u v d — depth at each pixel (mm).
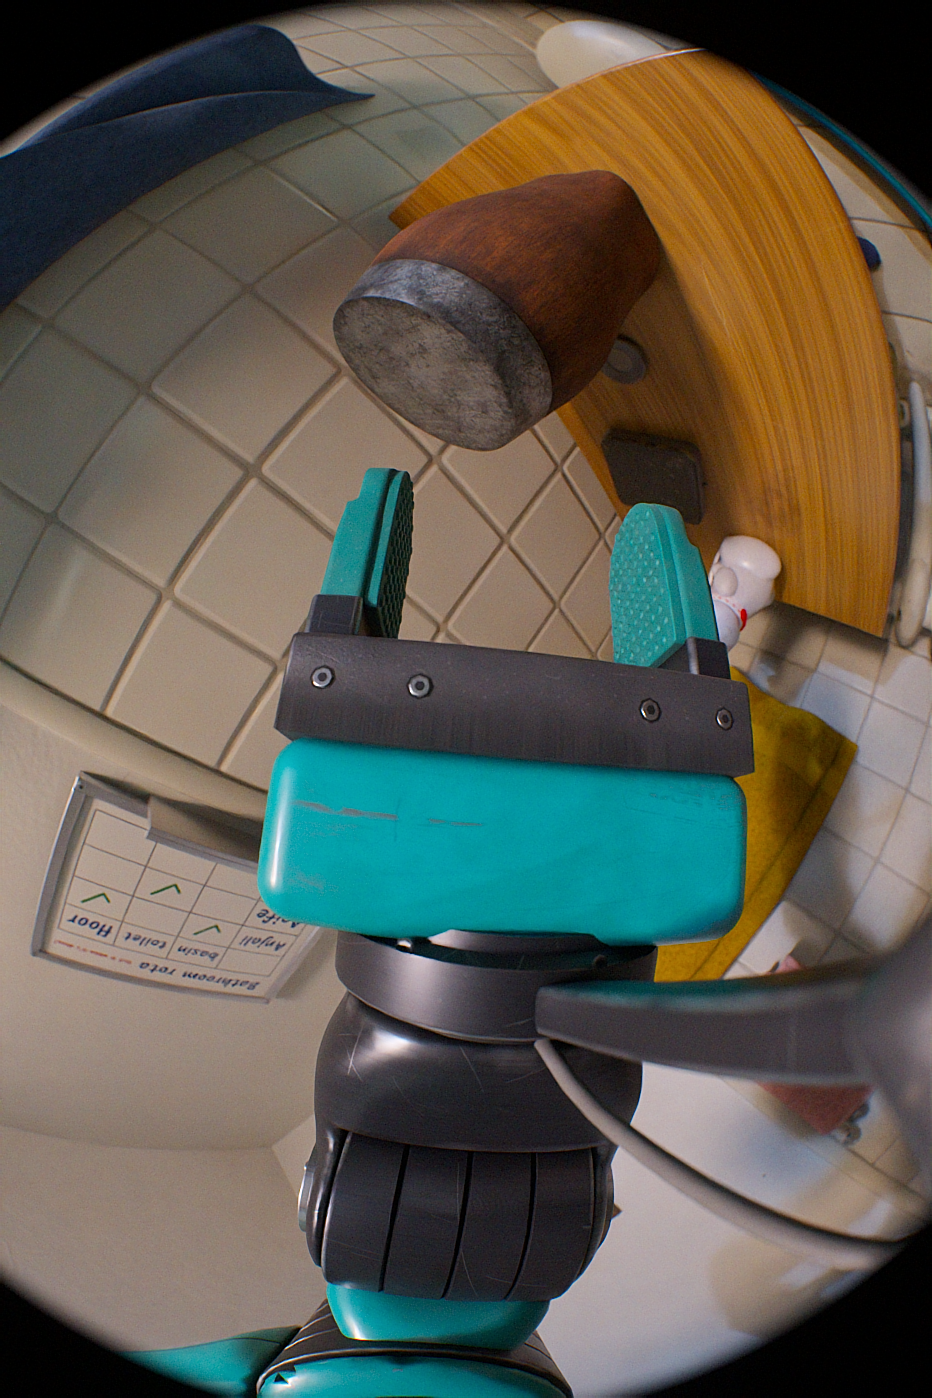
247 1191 528
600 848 68
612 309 132
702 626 88
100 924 309
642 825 69
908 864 305
